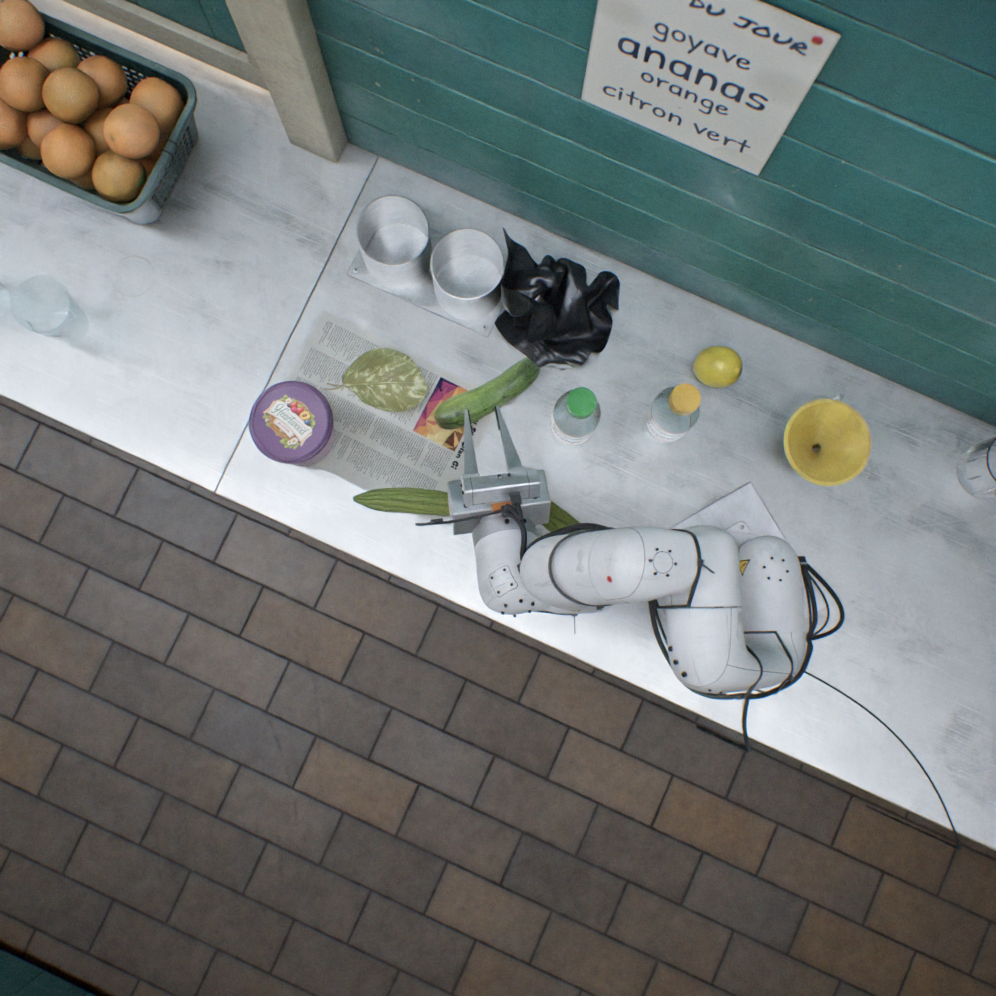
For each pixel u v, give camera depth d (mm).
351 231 1710
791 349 1691
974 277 1263
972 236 1181
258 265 1703
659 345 1691
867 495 1665
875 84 1007
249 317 1694
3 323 1691
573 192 1526
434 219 1713
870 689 1631
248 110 1733
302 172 1721
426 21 1253
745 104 1124
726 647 1182
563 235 1697
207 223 1711
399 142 1629
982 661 1637
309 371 1683
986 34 882
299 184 1719
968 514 1662
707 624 1182
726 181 1303
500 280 1597
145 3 1628
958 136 1027
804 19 964
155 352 1687
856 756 1620
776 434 1676
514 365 1657
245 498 1661
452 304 1628
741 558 1386
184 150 1679
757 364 1688
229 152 1725
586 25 1117
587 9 1090
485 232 1595
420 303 1693
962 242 1202
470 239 1637
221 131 1729
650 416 1580
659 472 1668
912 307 1405
